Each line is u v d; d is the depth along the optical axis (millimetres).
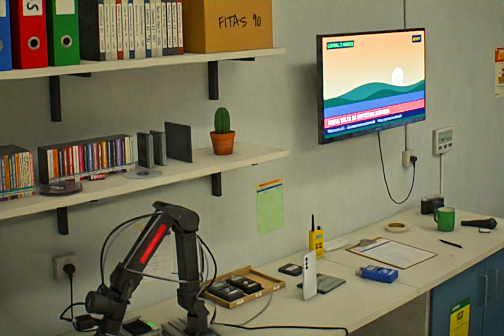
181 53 2163
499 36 4014
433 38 3523
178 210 1937
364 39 2844
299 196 2870
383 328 2684
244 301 2339
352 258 2742
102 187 1950
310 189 2915
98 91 2215
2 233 1996
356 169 3122
